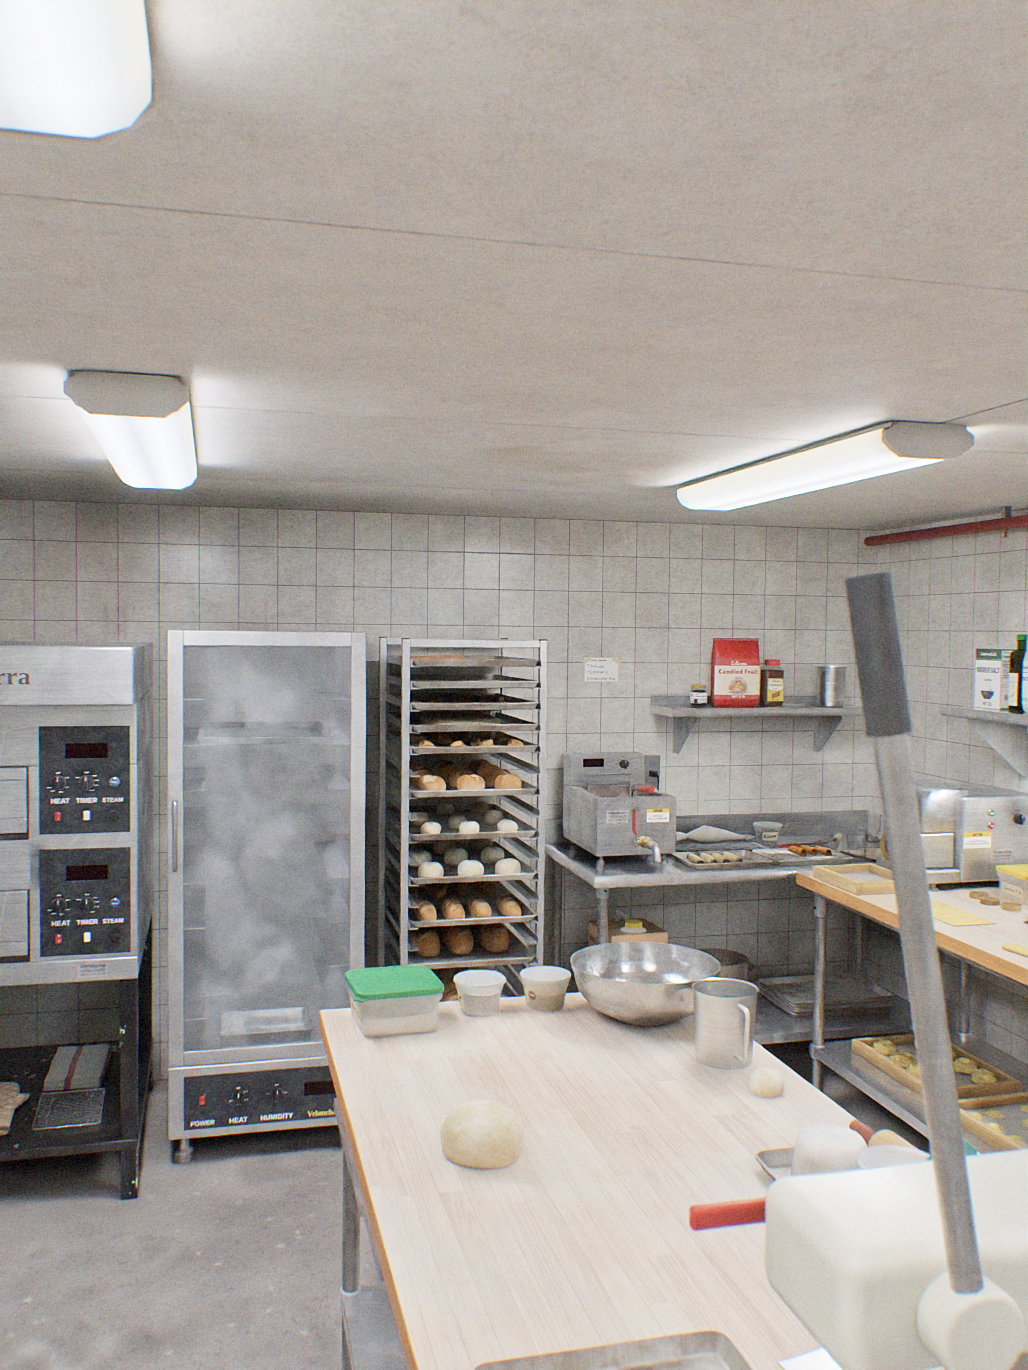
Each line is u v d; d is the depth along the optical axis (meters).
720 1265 1.652
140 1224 3.497
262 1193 3.698
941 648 4.817
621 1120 2.139
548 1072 2.368
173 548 4.535
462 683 4.098
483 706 4.123
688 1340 1.446
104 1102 3.922
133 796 3.573
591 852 4.504
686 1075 2.360
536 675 4.915
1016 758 4.277
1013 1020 4.382
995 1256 0.892
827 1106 2.213
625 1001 2.571
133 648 3.421
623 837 4.468
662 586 5.034
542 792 4.214
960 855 4.094
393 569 4.748
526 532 4.876
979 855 4.104
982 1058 4.257
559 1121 2.131
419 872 4.170
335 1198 3.671
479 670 4.854
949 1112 0.837
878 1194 0.963
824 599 5.225
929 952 0.826
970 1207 0.846
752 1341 1.475
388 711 4.769
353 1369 2.461
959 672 4.700
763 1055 2.477
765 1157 1.960
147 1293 3.136
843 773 5.288
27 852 3.506
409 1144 2.029
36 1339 2.928
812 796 5.255
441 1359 1.432
